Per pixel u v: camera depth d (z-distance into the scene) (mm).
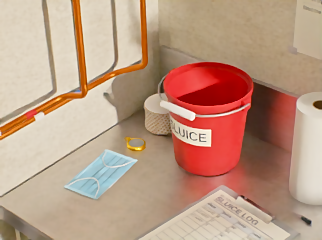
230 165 1694
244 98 1584
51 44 1619
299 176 1572
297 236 1508
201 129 1603
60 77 1679
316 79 1632
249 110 1796
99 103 1823
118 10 1756
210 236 1509
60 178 1699
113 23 1759
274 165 1721
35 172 1725
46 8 1569
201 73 1734
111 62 1804
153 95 1881
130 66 1735
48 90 1662
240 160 1742
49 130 1712
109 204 1613
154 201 1618
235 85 1714
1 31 1493
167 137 1834
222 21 1746
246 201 1585
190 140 1635
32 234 1566
